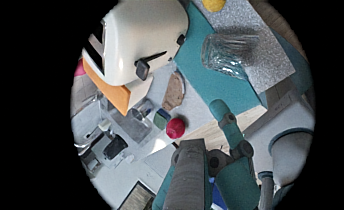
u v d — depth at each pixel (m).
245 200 0.055
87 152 1.353
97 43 0.147
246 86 0.273
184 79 0.349
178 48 0.283
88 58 0.187
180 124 0.420
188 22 0.237
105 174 1.508
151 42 0.175
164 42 0.207
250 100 0.288
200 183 0.052
